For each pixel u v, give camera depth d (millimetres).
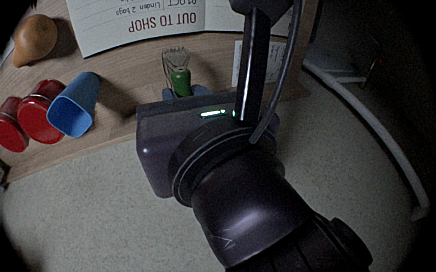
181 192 73
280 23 204
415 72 196
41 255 97
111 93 227
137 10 133
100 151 246
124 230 161
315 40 714
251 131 67
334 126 266
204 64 251
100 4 103
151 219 174
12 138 111
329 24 551
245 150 68
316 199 179
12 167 189
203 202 55
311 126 267
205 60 245
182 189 72
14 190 161
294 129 264
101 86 208
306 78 395
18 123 114
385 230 115
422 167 155
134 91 244
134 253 143
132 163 229
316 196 182
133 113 281
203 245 154
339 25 493
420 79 182
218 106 97
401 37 194
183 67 130
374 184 173
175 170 66
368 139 239
